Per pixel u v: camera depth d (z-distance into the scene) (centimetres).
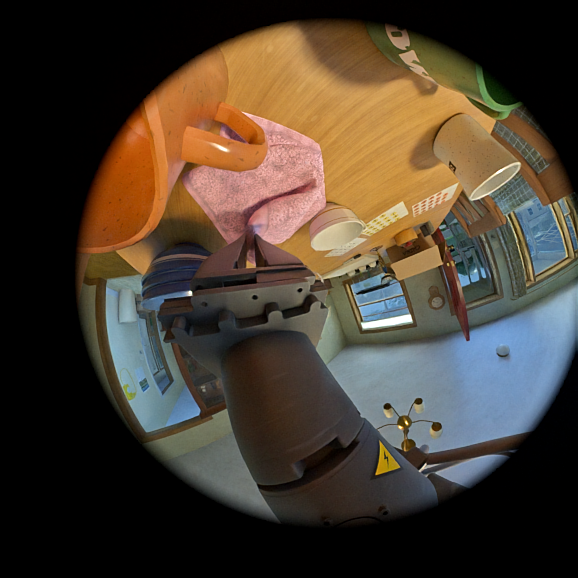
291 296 5.3
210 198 7.2
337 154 9.8
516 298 66.6
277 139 6.2
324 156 9.7
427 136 7.3
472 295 200.8
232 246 6.6
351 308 277.3
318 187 9.5
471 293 211.7
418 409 47.7
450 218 186.7
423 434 36.7
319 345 230.1
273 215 9.7
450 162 7.8
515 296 68.6
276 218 9.9
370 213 25.1
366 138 8.2
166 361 104.3
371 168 12.6
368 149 9.6
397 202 22.8
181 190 5.4
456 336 131.3
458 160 6.6
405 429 34.7
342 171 12.4
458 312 110.0
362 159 11.0
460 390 54.6
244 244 8.3
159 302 8.4
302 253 35.8
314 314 6.0
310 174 8.7
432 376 94.5
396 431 51.2
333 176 12.9
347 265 75.7
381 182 15.8
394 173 14.0
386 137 8.1
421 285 183.3
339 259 60.0
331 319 283.9
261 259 7.1
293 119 5.1
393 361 161.6
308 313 5.7
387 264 218.4
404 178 15.3
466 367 73.2
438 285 164.3
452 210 55.7
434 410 53.2
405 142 8.6
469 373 63.8
